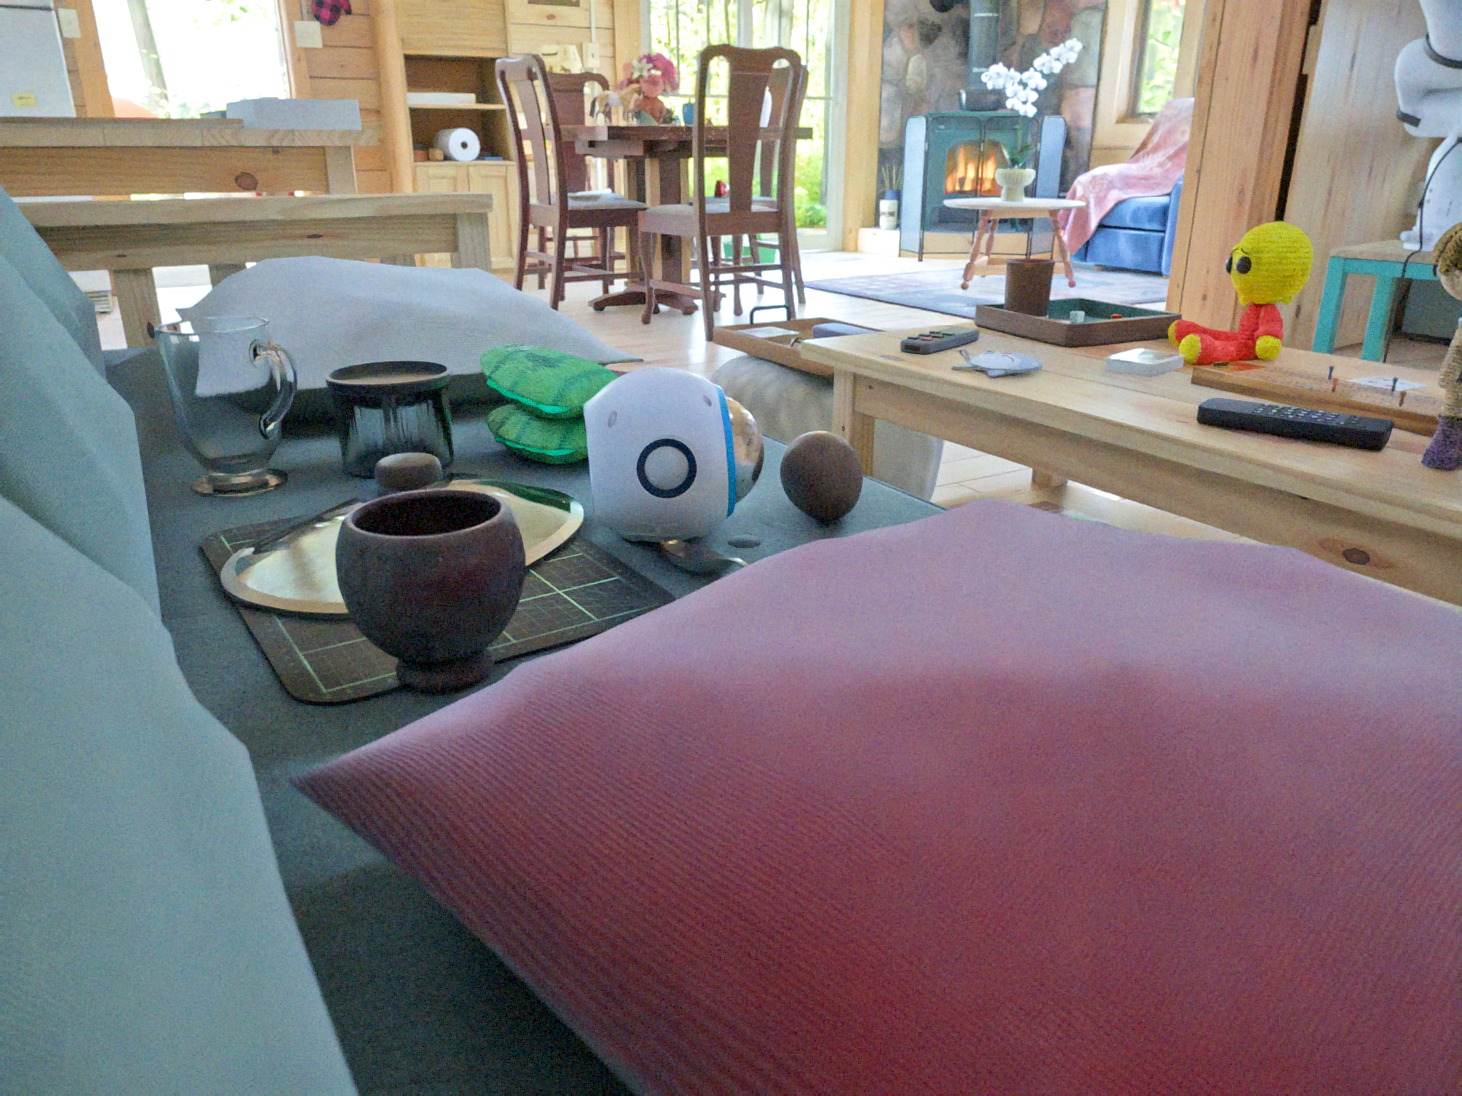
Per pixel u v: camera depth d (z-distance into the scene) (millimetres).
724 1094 241
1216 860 239
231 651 576
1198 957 221
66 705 191
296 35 5266
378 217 1601
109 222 1409
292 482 863
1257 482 990
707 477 678
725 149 4433
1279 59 3207
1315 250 3543
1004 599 360
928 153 6480
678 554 699
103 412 628
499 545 504
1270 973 216
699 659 330
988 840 251
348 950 363
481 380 1059
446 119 5754
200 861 231
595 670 340
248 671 555
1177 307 3663
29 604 204
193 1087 154
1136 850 244
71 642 214
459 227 1654
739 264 4520
